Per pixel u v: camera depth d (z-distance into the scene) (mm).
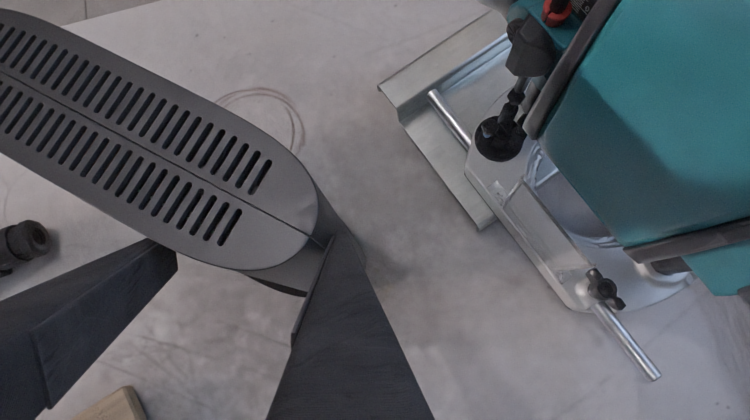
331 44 353
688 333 288
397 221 317
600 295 240
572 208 311
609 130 158
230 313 310
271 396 296
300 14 361
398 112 292
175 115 153
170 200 146
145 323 313
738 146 118
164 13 370
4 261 307
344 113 339
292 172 145
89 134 153
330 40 354
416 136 303
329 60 350
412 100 292
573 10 176
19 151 153
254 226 142
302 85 346
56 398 110
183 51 360
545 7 173
